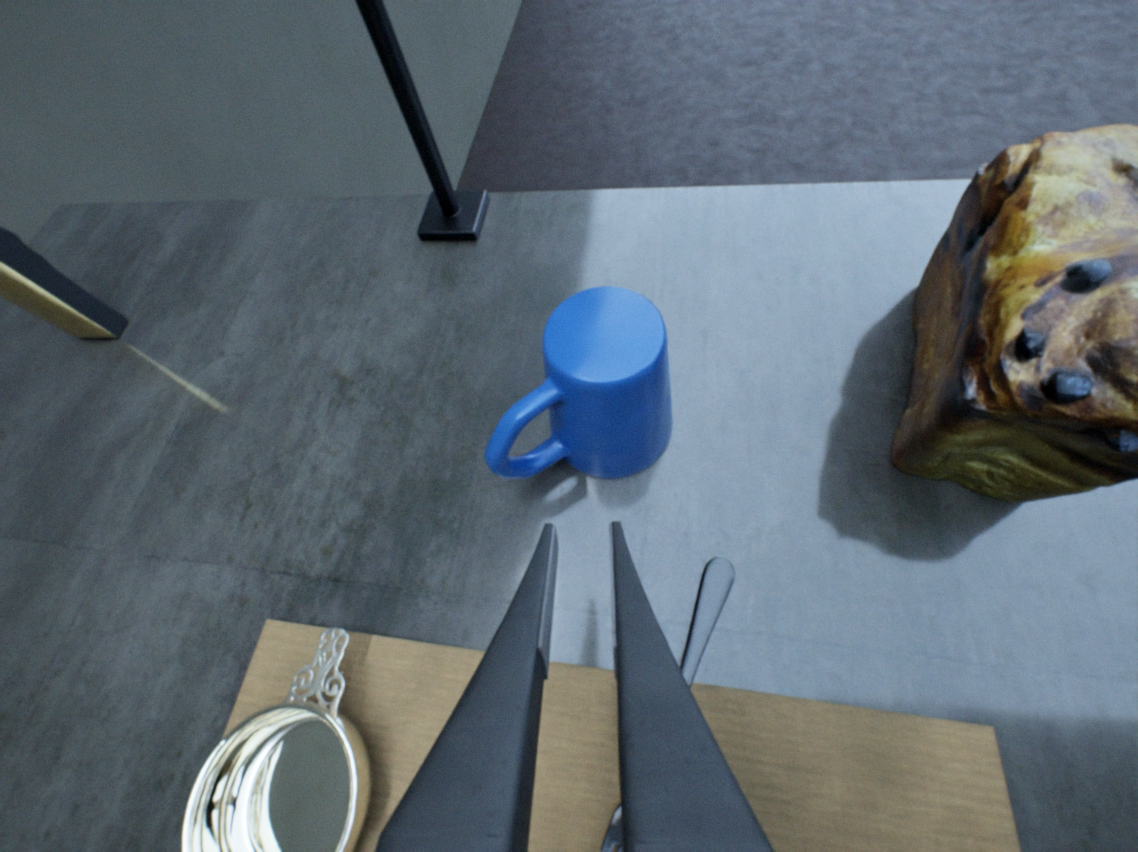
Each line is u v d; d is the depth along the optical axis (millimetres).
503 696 139
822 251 405
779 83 1920
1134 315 196
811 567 296
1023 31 1865
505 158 1937
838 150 1707
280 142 1016
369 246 483
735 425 345
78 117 667
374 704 291
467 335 415
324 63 1125
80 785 296
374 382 405
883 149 1680
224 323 461
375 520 349
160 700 312
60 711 317
